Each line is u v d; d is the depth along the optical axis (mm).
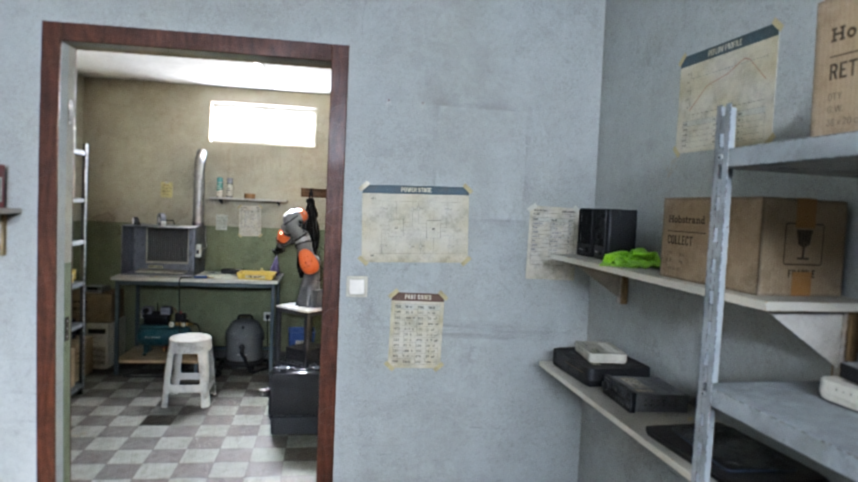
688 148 1802
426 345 2349
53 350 2108
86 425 3934
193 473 3332
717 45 1677
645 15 2082
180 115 5636
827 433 745
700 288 1289
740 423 1528
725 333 1603
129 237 5322
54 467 2130
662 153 1947
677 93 1872
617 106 2269
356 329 2300
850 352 1188
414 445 2365
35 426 2122
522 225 2390
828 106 798
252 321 5478
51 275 2093
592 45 2399
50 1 2054
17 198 2071
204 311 5772
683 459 1336
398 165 2293
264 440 3852
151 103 5586
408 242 2314
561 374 2013
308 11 2205
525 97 2363
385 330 2320
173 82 5585
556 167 2401
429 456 2378
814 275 1200
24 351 2103
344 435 2315
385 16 2253
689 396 1751
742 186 1558
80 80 5399
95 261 5578
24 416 2114
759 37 1508
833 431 753
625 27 2225
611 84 2324
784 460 1273
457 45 2306
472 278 2367
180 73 5164
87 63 4900
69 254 2206
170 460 3481
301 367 4892
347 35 2233
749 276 1195
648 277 1502
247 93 5728
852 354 1190
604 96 2382
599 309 2358
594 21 2394
